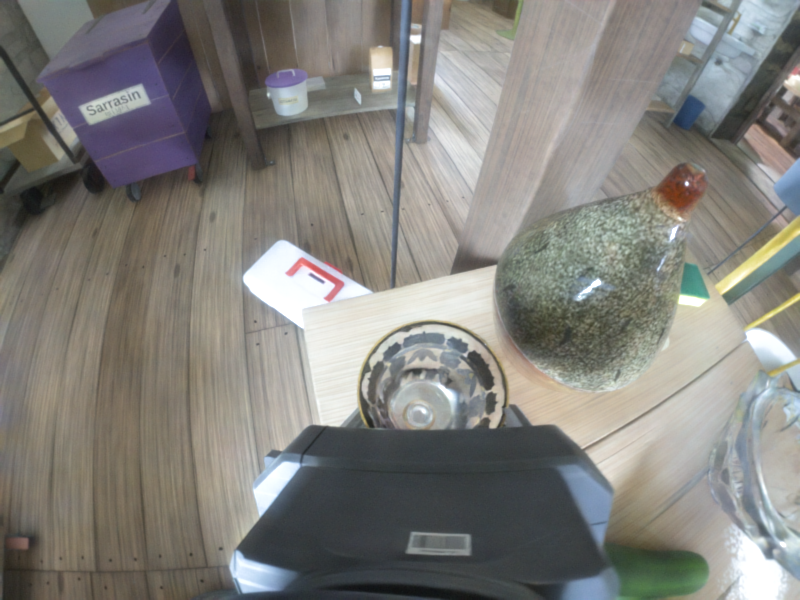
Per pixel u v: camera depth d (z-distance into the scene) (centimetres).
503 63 230.9
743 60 153.8
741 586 16.8
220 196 127.8
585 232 18.8
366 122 162.5
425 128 147.1
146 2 90.6
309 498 7.2
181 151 112.8
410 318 32.8
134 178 112.3
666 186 14.4
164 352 88.8
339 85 148.9
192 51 128.1
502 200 35.0
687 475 24.0
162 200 125.8
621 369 19.2
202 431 77.5
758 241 140.0
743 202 160.8
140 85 85.2
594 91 20.5
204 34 123.8
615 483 24.2
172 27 94.7
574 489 7.9
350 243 116.8
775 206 167.3
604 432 26.9
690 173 13.0
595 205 19.4
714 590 17.2
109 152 98.3
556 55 20.8
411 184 135.9
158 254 109.4
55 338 85.6
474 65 221.5
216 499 68.0
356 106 136.3
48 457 63.9
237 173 136.3
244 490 70.4
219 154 144.4
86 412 74.2
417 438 10.1
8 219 104.0
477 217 42.1
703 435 26.2
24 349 81.1
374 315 32.8
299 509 6.8
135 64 78.9
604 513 7.8
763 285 120.3
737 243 135.9
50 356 81.7
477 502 6.9
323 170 138.7
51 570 46.8
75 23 114.8
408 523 6.4
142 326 92.8
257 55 143.3
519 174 30.6
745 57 151.7
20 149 93.0
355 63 165.0
